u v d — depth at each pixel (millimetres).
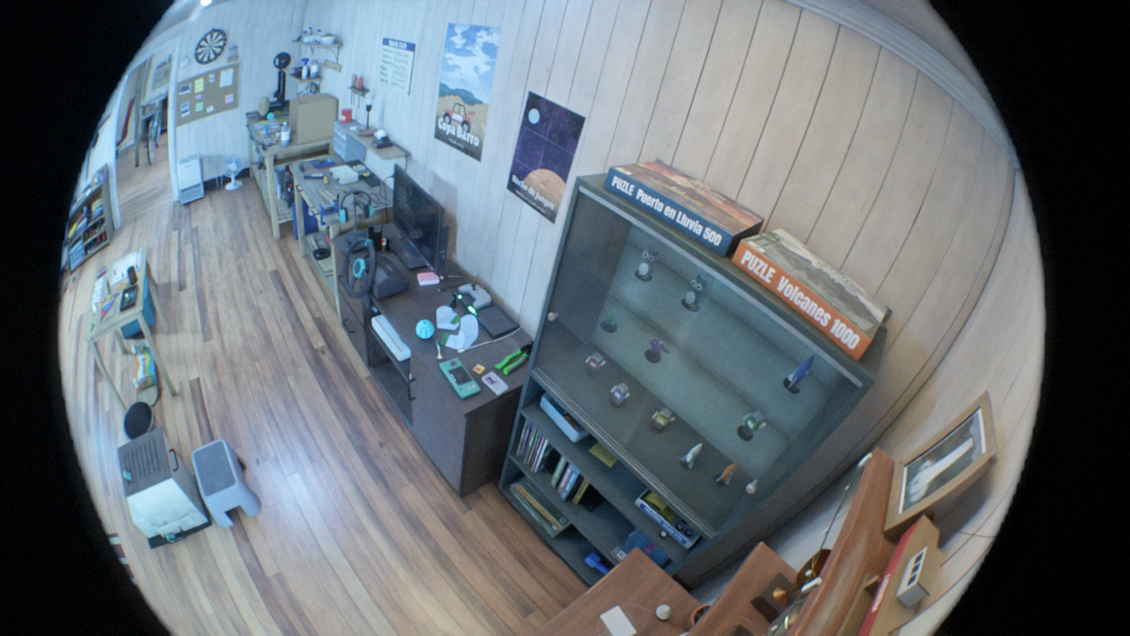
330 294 2799
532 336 1897
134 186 3430
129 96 4058
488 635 1437
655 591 929
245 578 1272
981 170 498
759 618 520
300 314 2585
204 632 904
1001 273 474
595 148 1328
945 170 594
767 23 786
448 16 1616
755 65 864
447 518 1829
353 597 1412
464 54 1624
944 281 679
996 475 226
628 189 950
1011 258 416
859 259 847
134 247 2605
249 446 1787
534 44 1346
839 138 784
